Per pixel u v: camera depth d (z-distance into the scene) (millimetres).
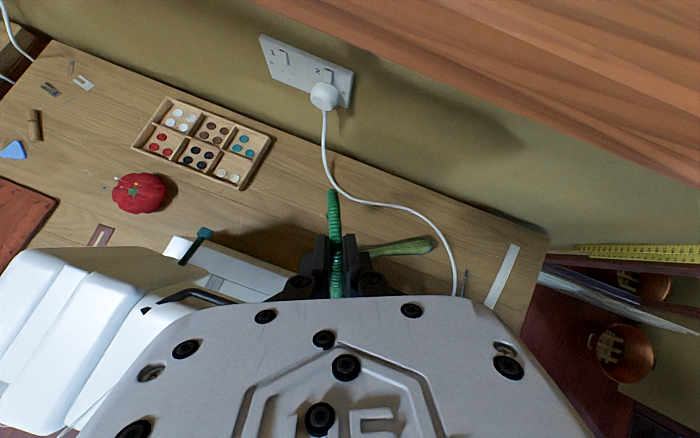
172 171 514
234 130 524
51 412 195
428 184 592
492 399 55
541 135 303
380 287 110
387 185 556
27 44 536
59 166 493
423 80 287
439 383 57
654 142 53
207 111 539
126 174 504
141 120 522
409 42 52
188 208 507
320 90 340
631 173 309
